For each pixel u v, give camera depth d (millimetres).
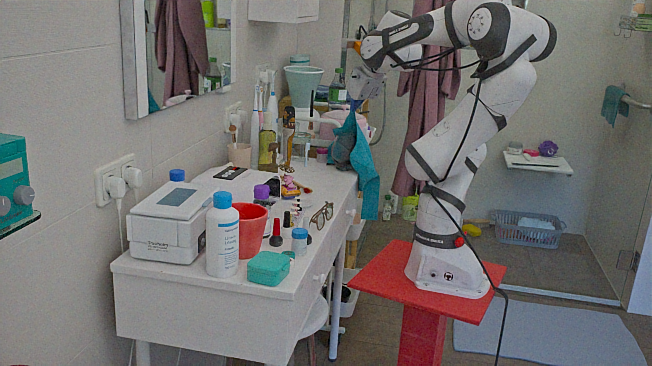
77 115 1075
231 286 1118
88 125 1113
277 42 2282
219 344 1175
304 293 1257
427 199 1452
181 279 1138
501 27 1201
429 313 1525
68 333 1131
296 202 1441
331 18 2516
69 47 1029
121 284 1183
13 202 779
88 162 1127
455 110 1353
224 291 1135
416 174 1370
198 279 1130
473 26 1236
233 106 1855
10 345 971
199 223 1182
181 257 1156
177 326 1184
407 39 1453
